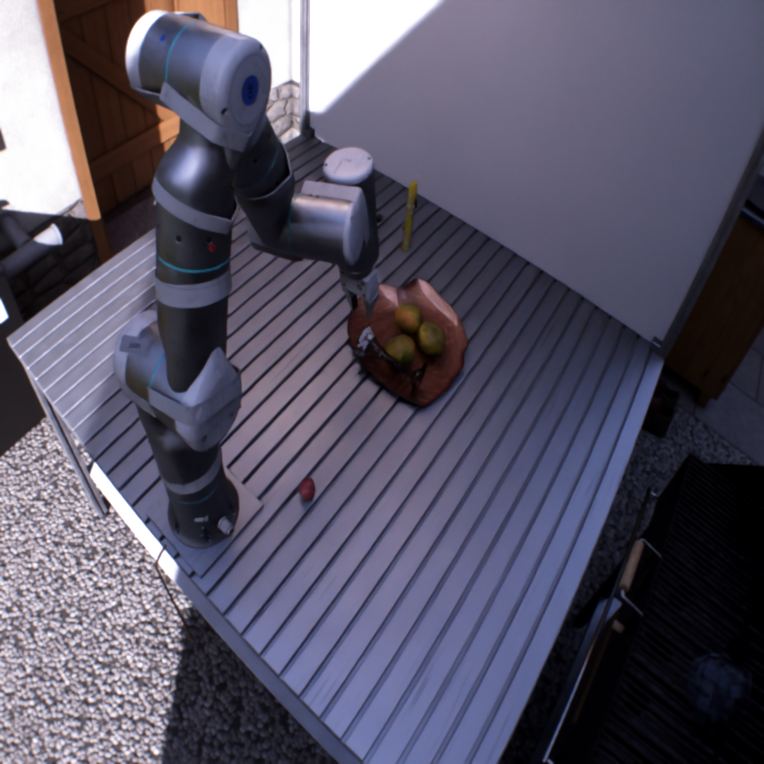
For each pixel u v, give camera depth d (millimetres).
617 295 1550
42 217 2192
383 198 1825
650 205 1349
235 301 1476
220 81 537
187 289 663
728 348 2310
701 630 1001
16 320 1754
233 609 1002
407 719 918
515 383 1400
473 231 1766
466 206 1756
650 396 1422
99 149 2761
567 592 1081
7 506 1908
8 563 1780
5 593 1716
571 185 1477
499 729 918
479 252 1703
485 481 1221
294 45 3021
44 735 1478
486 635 1019
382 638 1000
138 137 2933
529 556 1123
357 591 1049
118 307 1425
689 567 1085
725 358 2343
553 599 1071
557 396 1388
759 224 1947
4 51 1718
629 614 1104
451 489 1202
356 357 1400
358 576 1067
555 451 1287
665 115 1207
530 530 1159
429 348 1367
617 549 2072
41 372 1272
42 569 1790
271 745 1572
